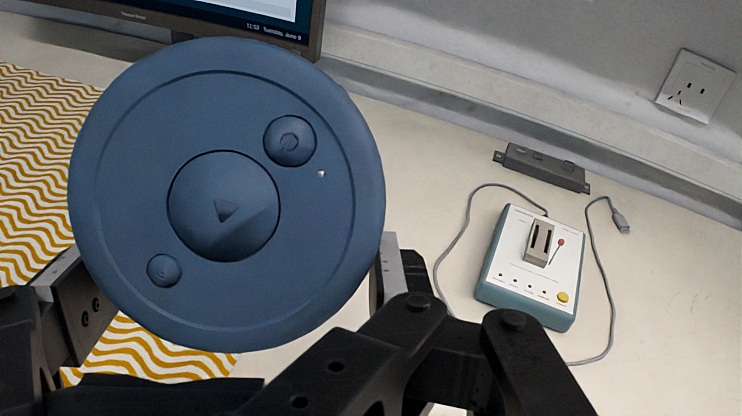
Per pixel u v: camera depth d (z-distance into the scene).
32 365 0.064
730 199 0.734
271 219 0.106
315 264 0.112
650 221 0.696
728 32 0.568
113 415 0.065
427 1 0.639
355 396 0.067
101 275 0.100
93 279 0.101
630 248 0.640
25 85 0.596
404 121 0.720
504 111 0.705
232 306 0.111
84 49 0.691
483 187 0.652
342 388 0.068
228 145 0.099
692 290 0.613
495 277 0.500
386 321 0.094
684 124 0.673
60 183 0.489
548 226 0.558
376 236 0.113
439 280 0.523
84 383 0.071
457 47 0.678
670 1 0.563
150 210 0.099
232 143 0.099
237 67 0.094
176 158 0.097
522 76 0.686
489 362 0.092
